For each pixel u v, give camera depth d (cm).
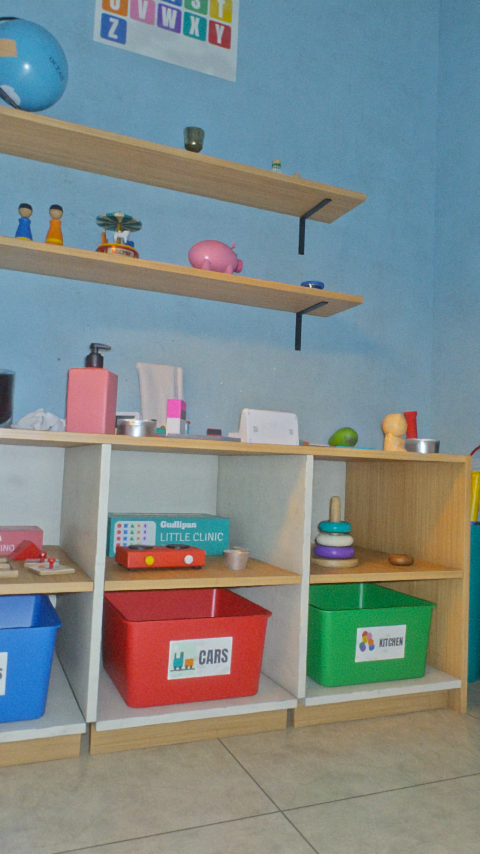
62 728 115.1
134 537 153.1
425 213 221.5
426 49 225.0
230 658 131.5
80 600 131.2
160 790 109.1
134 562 131.3
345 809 105.3
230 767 118.6
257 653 133.9
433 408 217.1
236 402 190.6
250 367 192.9
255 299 185.6
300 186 179.6
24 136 158.4
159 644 125.6
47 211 171.8
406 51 221.5
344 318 206.7
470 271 204.8
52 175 172.7
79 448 145.8
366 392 208.7
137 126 182.6
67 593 148.5
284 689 143.1
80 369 125.3
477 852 94.6
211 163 168.4
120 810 102.3
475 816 104.7
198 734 129.5
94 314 175.4
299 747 128.4
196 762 120.0
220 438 135.4
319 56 207.6
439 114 224.4
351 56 212.5
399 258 216.3
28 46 152.0
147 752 123.4
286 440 143.6
